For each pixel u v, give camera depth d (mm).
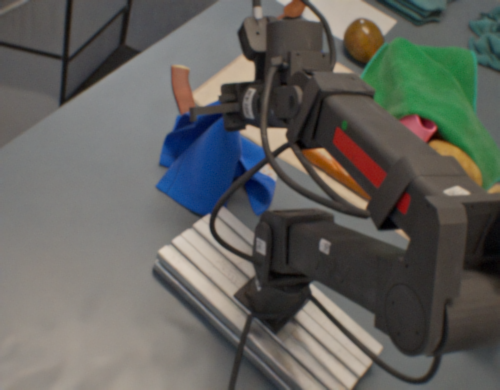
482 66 1343
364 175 525
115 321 750
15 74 2065
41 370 690
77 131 921
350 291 553
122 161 908
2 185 827
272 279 704
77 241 804
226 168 880
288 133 626
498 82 1320
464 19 1452
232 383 706
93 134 925
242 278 788
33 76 2081
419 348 440
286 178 564
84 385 692
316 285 863
